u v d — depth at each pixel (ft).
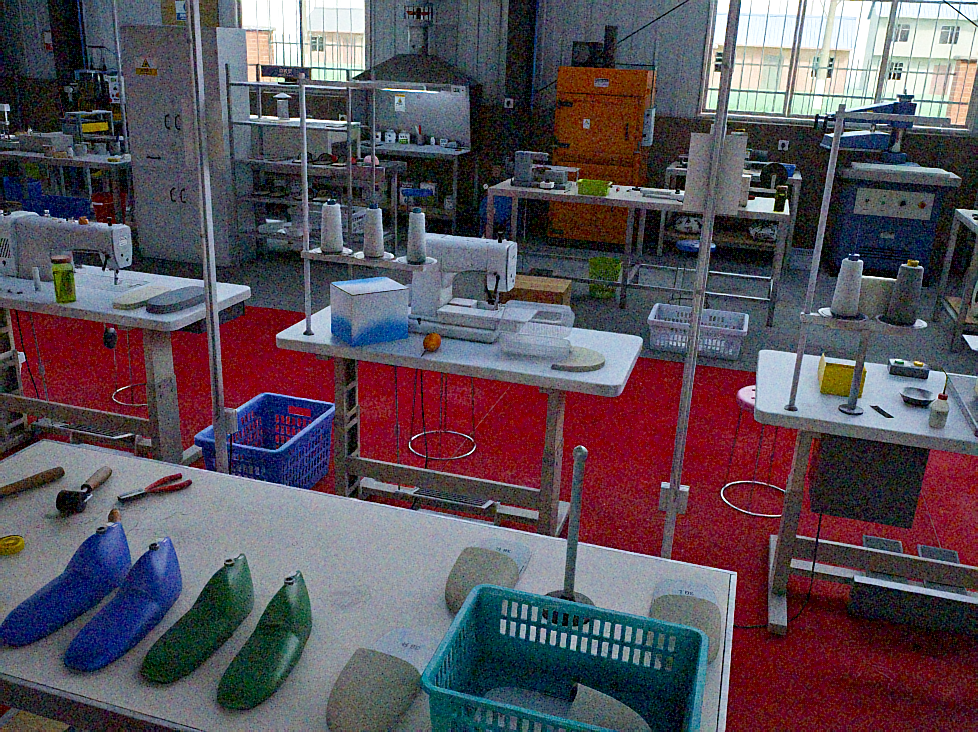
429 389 15.328
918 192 23.655
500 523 11.069
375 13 29.494
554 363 9.180
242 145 22.709
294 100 30.831
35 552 5.300
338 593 5.044
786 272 25.278
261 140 22.939
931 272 26.149
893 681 8.515
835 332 19.742
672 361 17.328
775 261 21.638
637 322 19.804
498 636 4.479
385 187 29.443
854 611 9.529
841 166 24.353
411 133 29.852
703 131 27.195
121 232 11.310
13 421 12.371
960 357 18.401
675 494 8.757
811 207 26.967
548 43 28.166
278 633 4.453
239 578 4.755
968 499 12.241
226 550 5.417
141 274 12.141
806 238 27.292
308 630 4.636
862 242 24.477
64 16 31.823
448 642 4.004
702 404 15.219
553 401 9.647
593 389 8.886
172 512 5.823
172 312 10.519
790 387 8.990
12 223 11.515
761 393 8.789
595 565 5.440
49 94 33.696
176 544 5.456
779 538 9.537
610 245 26.772
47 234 11.451
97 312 10.429
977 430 7.939
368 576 5.220
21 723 6.623
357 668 4.182
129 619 4.556
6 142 26.054
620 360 9.561
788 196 27.062
